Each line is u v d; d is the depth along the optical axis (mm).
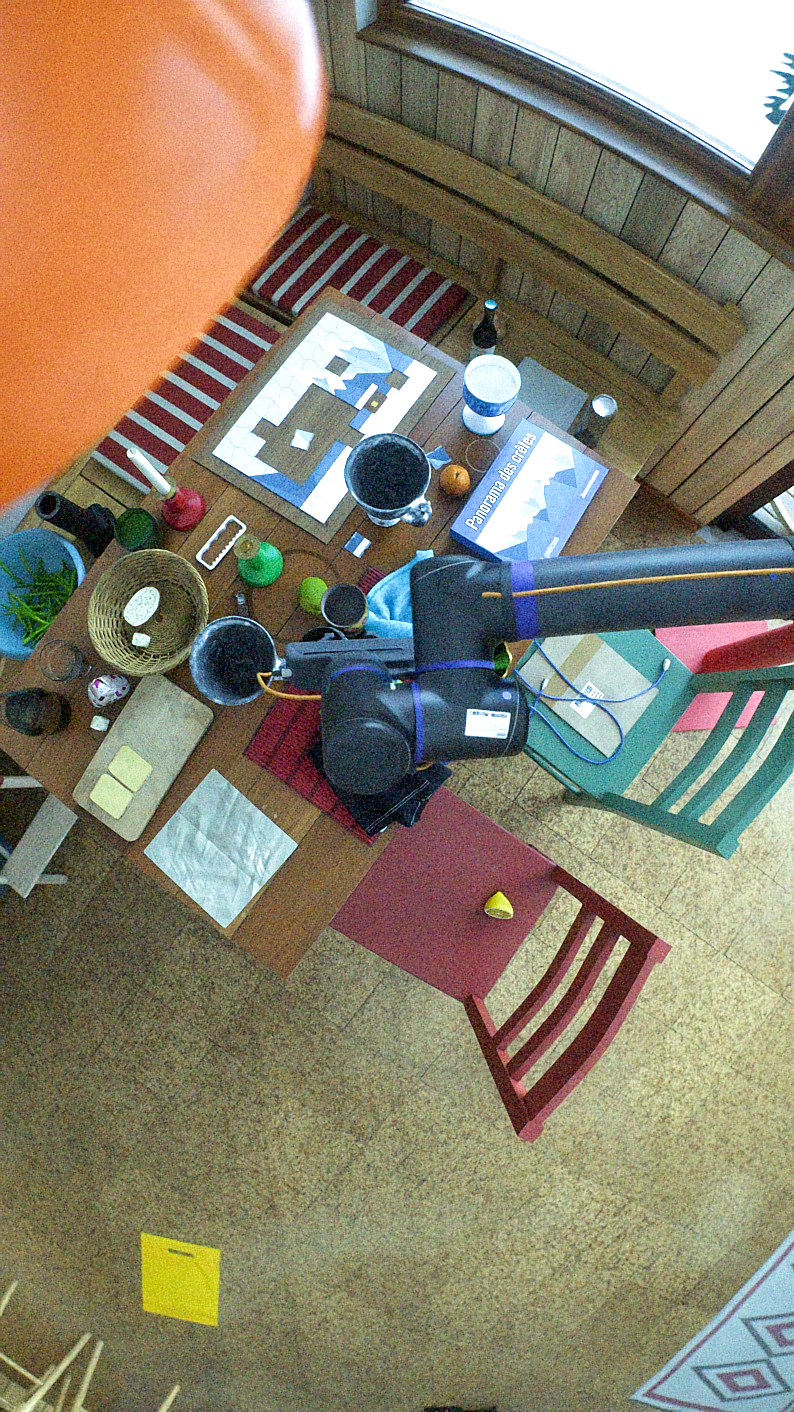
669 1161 1782
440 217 1311
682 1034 1815
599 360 1486
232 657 1071
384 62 994
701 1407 1677
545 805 1867
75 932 1839
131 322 147
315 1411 1698
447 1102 1803
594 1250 1757
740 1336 1708
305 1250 1761
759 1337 1705
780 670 1101
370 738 664
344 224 1476
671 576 640
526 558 1103
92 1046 1812
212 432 1168
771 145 785
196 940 1838
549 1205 1773
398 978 1831
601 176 1002
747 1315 1717
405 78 1013
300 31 145
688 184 914
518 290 1465
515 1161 1787
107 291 136
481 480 1164
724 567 649
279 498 1158
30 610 1385
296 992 1828
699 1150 1784
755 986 1824
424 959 1392
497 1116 1798
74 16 88
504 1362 1719
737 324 1077
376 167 1259
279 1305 1742
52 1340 1713
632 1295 1739
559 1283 1748
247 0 121
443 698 720
